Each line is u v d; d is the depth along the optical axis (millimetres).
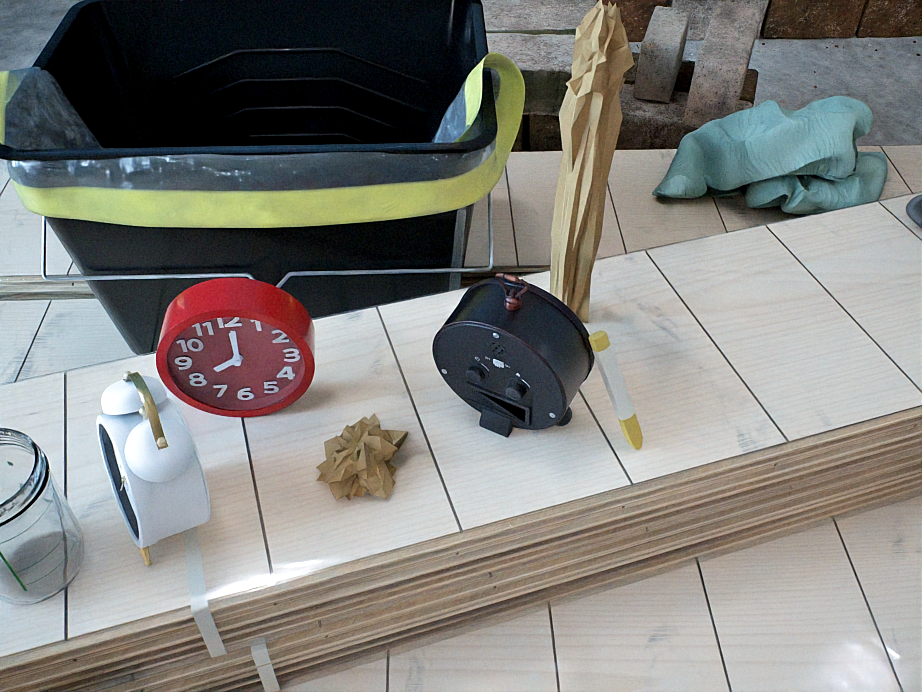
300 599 690
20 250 1191
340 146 804
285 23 1052
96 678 675
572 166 735
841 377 814
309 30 1058
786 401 793
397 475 733
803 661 780
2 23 2143
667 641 793
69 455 747
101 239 886
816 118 1169
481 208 1263
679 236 1217
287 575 666
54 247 1196
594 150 717
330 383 807
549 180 1314
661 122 1522
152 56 1071
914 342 848
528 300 690
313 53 1075
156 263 916
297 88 1102
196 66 1079
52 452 749
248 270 929
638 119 1531
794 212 1216
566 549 761
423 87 1108
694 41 2086
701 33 2074
